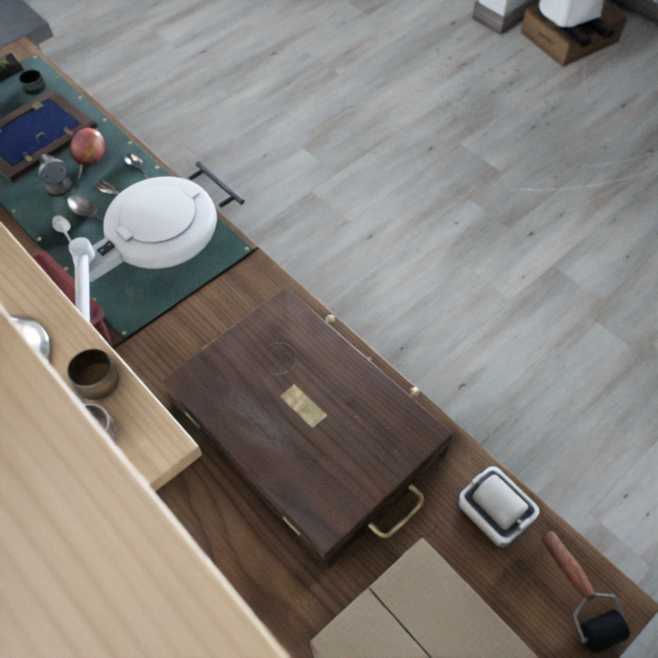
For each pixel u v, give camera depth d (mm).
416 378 2127
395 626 832
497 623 831
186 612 305
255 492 1058
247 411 1050
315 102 2767
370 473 995
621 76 2800
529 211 2453
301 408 1049
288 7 3086
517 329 2207
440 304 2263
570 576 956
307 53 2922
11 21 1680
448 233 2412
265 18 3050
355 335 1204
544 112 2706
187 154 2638
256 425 1038
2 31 1661
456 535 1025
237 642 298
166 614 305
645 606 968
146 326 1225
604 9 2848
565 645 945
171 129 2709
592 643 920
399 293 2289
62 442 348
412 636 830
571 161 2570
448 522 1035
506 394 2092
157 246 1087
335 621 837
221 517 1047
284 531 1034
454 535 1025
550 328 2206
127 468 340
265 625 968
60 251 1311
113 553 319
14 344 378
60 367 790
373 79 2828
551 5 2725
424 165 2579
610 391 2089
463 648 818
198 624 303
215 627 302
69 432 350
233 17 3059
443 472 1074
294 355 1098
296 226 2445
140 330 1222
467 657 813
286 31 3000
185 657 296
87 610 307
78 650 298
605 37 2738
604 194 2485
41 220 1351
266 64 2892
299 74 2855
